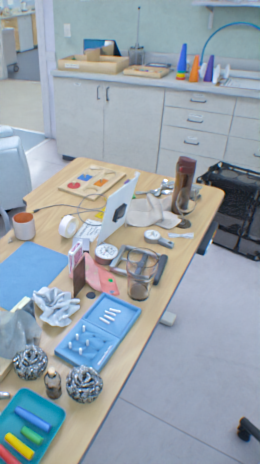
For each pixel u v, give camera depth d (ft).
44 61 11.789
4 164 7.088
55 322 3.303
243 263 7.271
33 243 4.285
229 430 4.644
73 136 10.758
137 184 5.291
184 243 4.117
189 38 9.012
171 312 6.374
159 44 9.511
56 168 11.311
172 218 4.496
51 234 4.420
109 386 2.755
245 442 4.502
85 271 3.731
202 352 5.659
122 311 3.326
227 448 4.462
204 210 4.636
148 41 9.632
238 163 8.383
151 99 8.794
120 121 9.605
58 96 10.309
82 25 10.442
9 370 2.907
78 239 4.199
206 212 4.597
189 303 6.513
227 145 8.315
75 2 10.187
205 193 4.975
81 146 10.784
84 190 5.197
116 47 9.700
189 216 4.548
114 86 9.170
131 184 3.972
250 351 5.600
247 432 4.462
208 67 7.931
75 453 2.368
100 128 10.077
